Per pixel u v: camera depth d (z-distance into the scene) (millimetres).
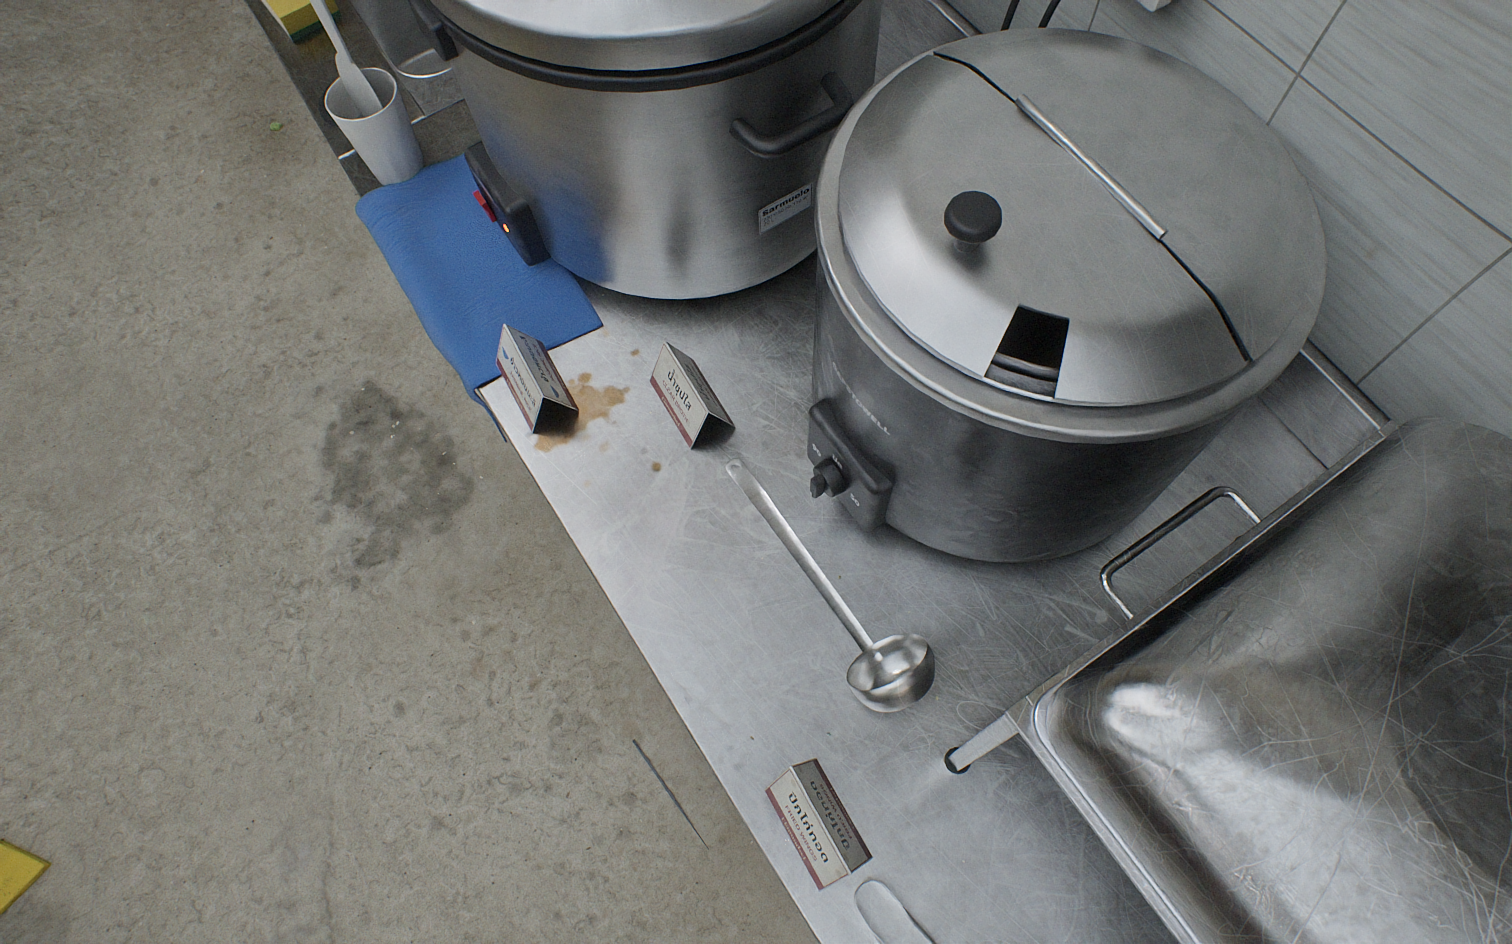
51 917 1500
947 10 1016
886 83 687
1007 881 733
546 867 1520
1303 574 497
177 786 1576
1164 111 627
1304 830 434
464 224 1010
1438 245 675
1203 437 626
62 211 2109
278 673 1658
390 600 1714
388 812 1557
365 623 1696
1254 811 443
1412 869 423
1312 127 714
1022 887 731
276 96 2254
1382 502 516
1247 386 577
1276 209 600
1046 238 581
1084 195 591
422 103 1089
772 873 1513
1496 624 468
